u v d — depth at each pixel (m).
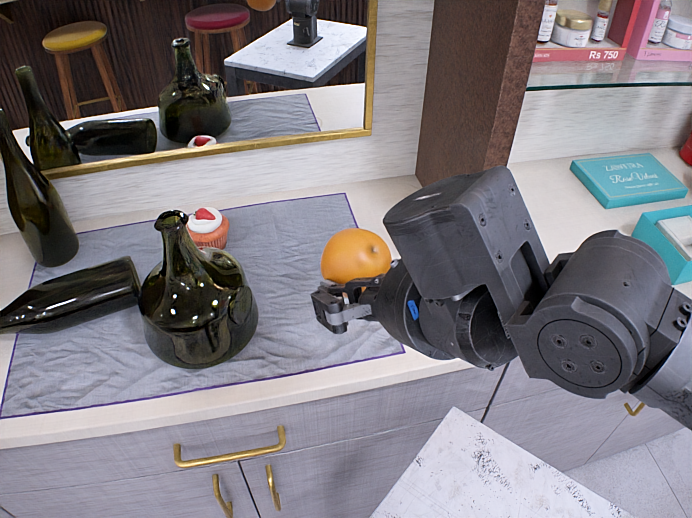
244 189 0.970
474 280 0.269
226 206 0.961
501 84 0.639
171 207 0.958
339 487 0.997
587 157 1.105
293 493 0.967
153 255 0.862
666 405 0.221
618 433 1.233
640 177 1.013
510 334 0.255
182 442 0.733
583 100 1.001
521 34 0.592
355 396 0.747
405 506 0.567
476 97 0.714
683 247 0.841
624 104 1.031
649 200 0.981
